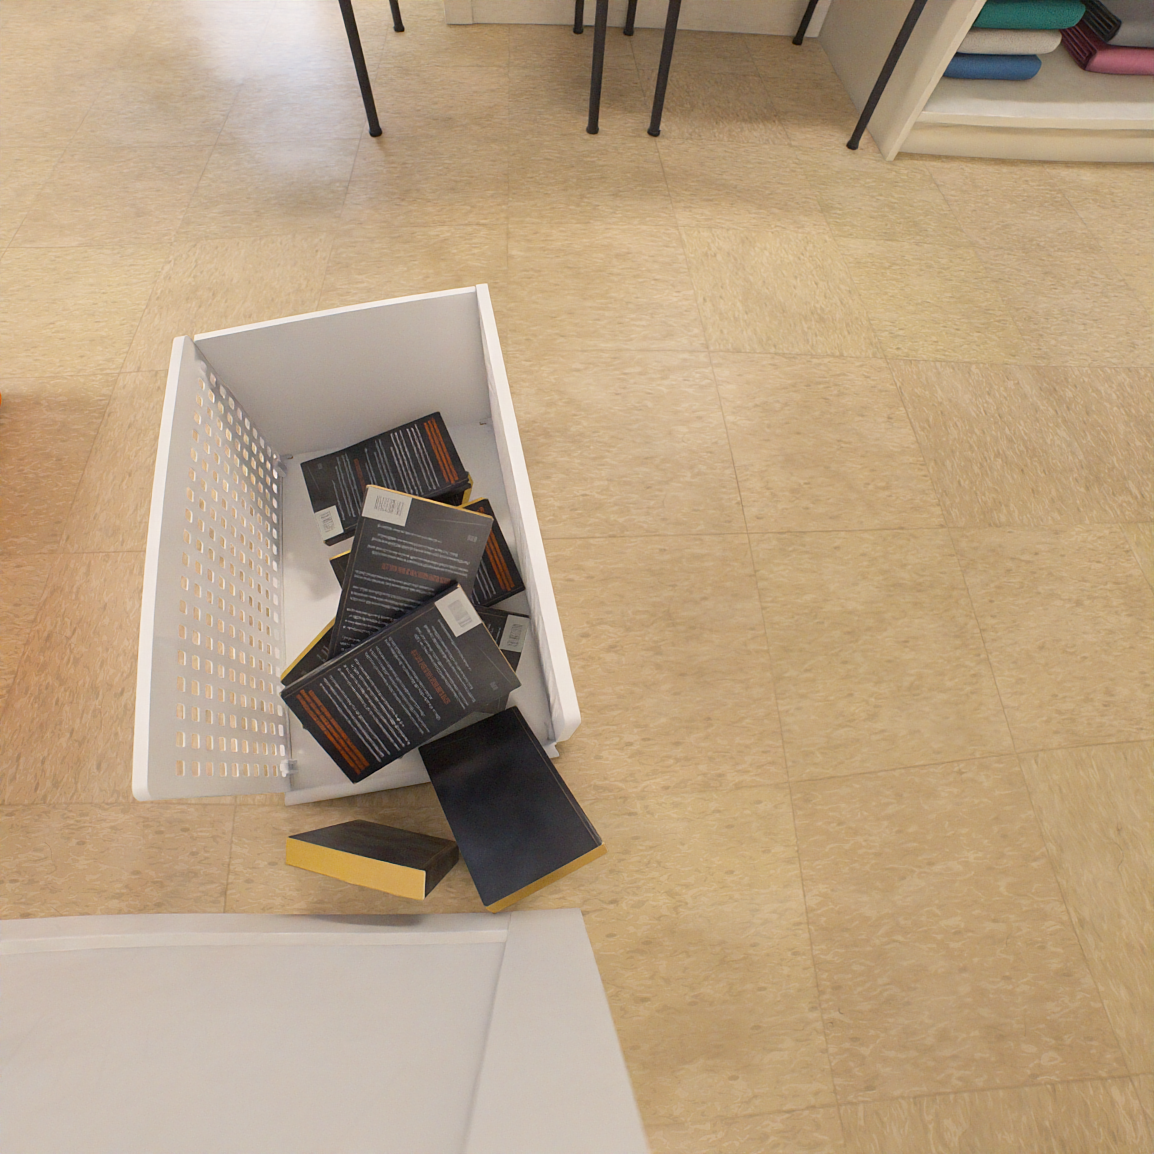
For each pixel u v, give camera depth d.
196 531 0.454
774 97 1.136
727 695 0.608
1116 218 1.020
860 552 0.685
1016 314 0.887
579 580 0.655
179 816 0.529
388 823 0.541
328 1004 0.258
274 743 0.525
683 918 0.515
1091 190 1.057
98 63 1.095
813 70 1.200
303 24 1.195
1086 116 0.989
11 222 0.880
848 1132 0.447
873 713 0.604
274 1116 0.173
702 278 0.870
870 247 0.933
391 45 1.165
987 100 0.997
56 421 0.717
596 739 0.584
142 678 0.354
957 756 0.586
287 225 0.893
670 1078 0.459
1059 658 0.637
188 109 1.037
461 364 0.618
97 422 0.718
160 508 0.406
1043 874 0.537
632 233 0.908
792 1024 0.479
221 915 0.397
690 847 0.543
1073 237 0.988
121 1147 0.163
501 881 0.412
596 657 0.620
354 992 0.273
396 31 1.190
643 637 0.631
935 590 0.668
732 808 0.560
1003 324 0.874
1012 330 0.869
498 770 0.501
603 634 0.630
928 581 0.672
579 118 1.057
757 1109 0.451
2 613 0.604
